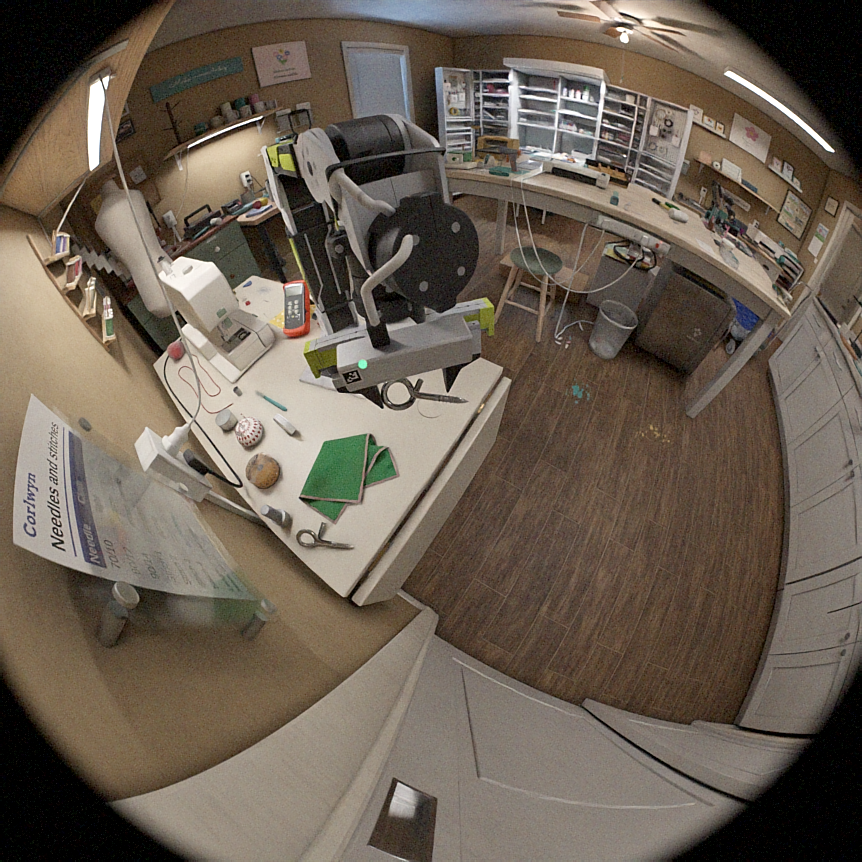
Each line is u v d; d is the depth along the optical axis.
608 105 1.556
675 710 0.559
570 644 0.857
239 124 1.035
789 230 1.069
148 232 0.588
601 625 0.876
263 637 0.181
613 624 0.868
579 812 0.101
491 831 0.077
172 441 0.288
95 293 0.416
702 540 0.968
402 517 0.475
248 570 0.283
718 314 1.050
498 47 1.556
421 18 1.011
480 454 0.737
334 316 0.507
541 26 0.946
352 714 0.136
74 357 0.207
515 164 1.086
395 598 0.829
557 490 1.201
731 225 1.349
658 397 1.414
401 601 0.844
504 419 1.409
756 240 1.412
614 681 0.731
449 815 0.097
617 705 0.665
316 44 0.940
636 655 0.772
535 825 0.084
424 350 0.181
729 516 0.991
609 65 1.162
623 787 0.144
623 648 0.803
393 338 0.185
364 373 0.185
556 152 2.397
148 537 0.125
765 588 0.716
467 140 2.601
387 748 0.117
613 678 0.740
